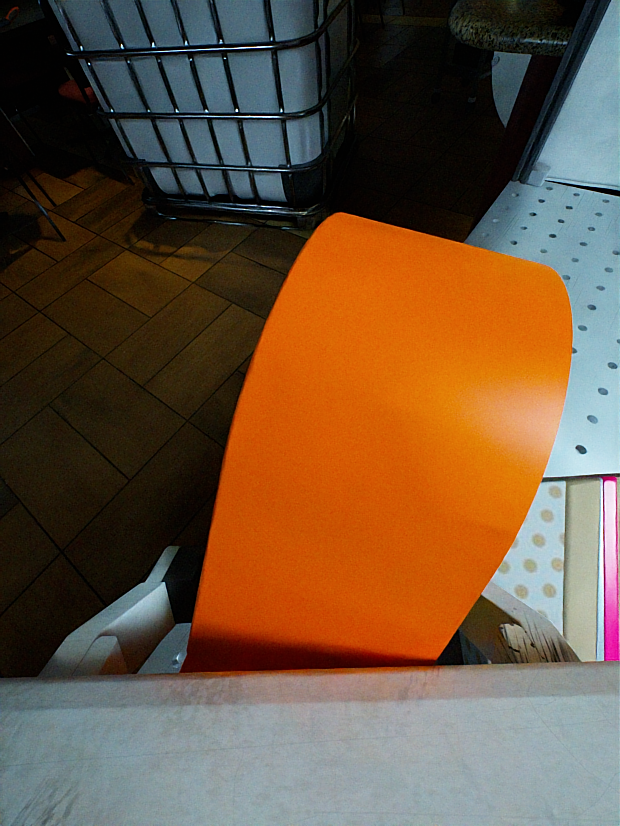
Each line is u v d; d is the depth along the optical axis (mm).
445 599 60
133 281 1779
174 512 1124
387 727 54
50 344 1597
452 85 2638
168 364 1459
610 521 230
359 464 57
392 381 56
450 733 52
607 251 544
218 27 1213
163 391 1387
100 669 72
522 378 55
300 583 68
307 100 1382
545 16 623
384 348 57
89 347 1561
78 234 2070
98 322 1642
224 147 1597
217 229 1947
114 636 79
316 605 69
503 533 54
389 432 56
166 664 322
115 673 77
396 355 57
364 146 2277
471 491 54
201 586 76
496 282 64
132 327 1600
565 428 401
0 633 991
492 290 62
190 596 98
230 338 1501
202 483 1166
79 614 996
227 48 1247
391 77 2842
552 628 76
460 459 54
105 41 1364
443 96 2552
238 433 61
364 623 67
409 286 62
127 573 1041
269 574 69
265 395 59
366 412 56
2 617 1013
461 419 54
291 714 56
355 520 60
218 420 1289
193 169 1739
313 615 70
